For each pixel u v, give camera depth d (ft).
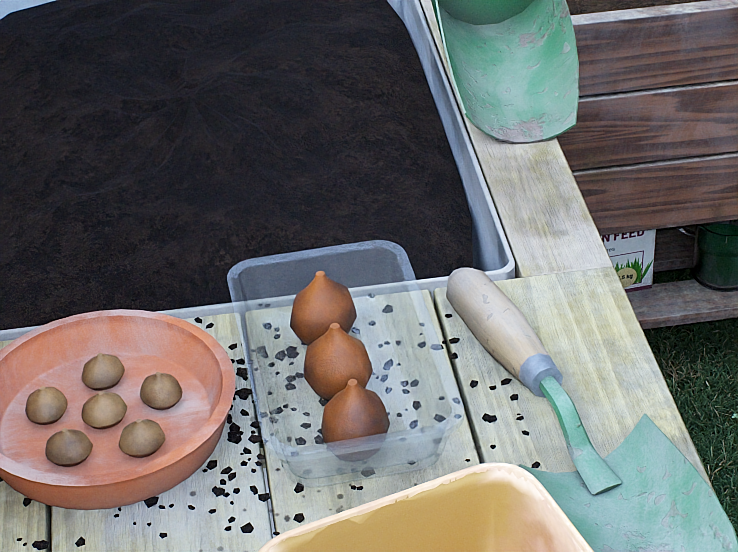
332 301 3.264
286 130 4.049
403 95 4.240
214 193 3.861
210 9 4.660
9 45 4.501
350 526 2.510
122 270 3.672
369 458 3.082
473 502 2.595
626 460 2.997
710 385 7.393
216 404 3.121
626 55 6.160
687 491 2.858
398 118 4.156
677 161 6.477
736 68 6.261
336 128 4.094
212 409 3.152
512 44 4.247
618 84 6.228
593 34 6.089
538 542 2.581
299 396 3.227
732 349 7.597
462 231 3.810
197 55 4.414
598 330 3.348
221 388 3.120
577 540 2.438
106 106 4.129
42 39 4.512
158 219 3.774
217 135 4.002
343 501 2.996
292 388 3.238
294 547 2.482
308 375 3.166
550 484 2.956
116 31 4.487
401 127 4.120
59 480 2.932
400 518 2.547
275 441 3.129
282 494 3.017
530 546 2.613
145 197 3.840
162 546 2.927
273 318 3.422
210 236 3.725
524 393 3.207
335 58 4.343
